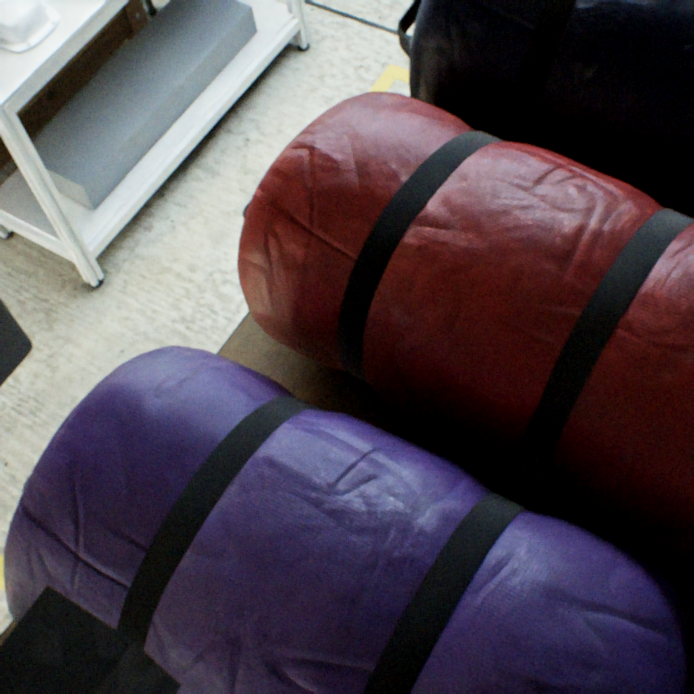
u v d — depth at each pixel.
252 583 0.526
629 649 0.494
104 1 2.399
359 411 0.769
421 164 0.653
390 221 0.634
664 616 0.518
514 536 0.536
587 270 0.594
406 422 0.760
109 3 2.420
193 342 2.751
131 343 2.771
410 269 0.620
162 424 0.576
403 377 0.644
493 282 0.602
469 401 0.618
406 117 0.685
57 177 2.792
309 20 3.337
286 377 0.791
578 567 0.521
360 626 0.506
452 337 0.609
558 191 0.628
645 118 0.705
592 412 0.582
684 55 0.687
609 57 0.704
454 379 0.618
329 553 0.524
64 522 0.562
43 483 0.573
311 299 0.659
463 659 0.489
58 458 0.575
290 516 0.538
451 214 0.625
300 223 0.649
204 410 0.586
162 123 2.912
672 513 0.574
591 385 0.582
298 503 0.542
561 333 0.589
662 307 0.574
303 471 0.556
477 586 0.510
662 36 0.693
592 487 0.595
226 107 3.021
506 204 0.624
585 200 0.622
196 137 2.959
